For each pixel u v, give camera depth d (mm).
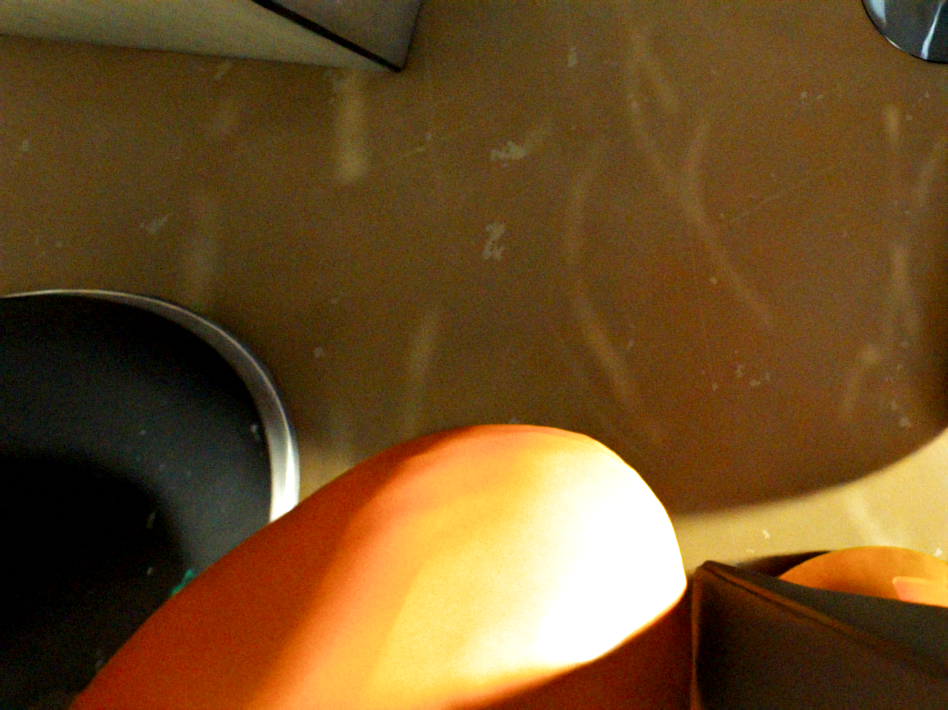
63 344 88
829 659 52
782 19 160
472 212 129
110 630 76
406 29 131
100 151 115
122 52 121
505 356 123
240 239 117
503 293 126
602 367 127
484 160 132
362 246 122
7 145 112
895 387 142
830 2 165
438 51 136
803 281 143
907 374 143
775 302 140
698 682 71
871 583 112
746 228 143
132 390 89
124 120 118
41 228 110
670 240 138
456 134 132
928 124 163
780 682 57
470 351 122
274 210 120
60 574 71
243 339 113
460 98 134
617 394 127
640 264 135
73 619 72
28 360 82
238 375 107
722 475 127
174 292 113
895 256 150
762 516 127
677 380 130
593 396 125
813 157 152
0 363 79
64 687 70
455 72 136
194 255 115
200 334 107
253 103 124
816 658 53
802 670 54
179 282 113
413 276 123
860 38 164
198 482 91
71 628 71
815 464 133
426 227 126
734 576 72
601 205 136
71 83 117
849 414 137
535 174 134
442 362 120
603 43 146
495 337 124
